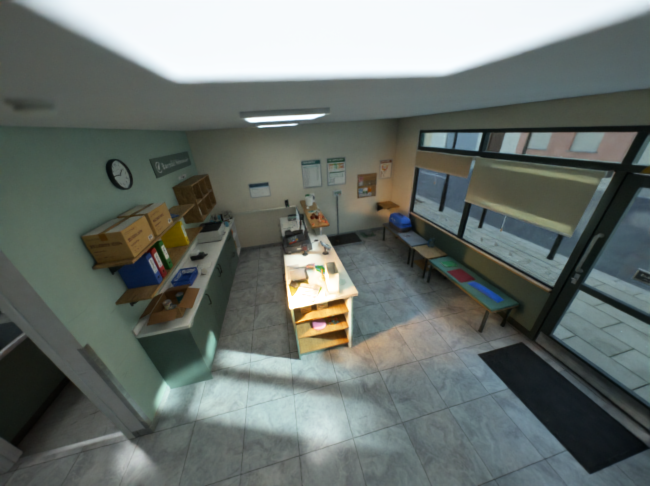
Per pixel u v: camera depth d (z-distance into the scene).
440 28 0.252
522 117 2.436
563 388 2.219
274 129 4.310
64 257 1.511
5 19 0.245
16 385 2.095
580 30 0.280
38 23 0.257
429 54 0.345
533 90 1.256
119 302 1.880
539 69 0.696
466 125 3.140
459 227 3.572
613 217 1.900
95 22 0.193
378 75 0.455
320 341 2.754
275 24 0.217
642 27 0.395
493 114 2.743
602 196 1.953
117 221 1.904
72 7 0.170
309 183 4.920
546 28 0.272
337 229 5.599
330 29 0.236
